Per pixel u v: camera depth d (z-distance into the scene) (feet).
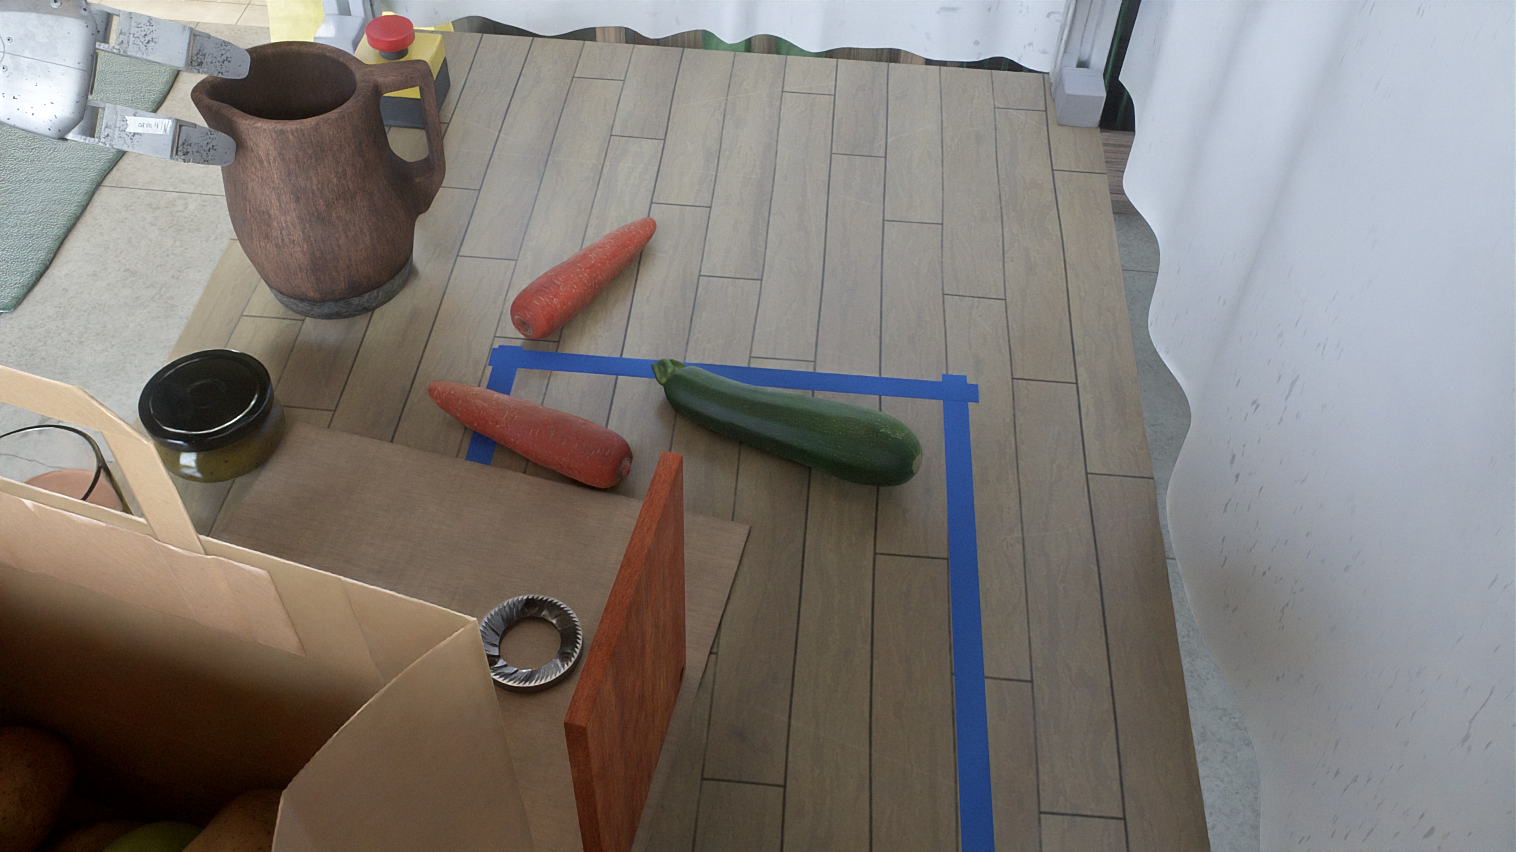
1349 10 2.284
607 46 4.104
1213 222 2.932
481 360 3.194
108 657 1.866
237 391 2.879
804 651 2.677
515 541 2.821
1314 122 2.300
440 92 3.839
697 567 2.789
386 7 4.188
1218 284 2.957
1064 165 3.766
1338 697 2.155
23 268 7.129
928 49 4.086
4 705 2.166
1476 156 1.790
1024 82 4.035
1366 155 2.061
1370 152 2.049
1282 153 2.623
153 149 2.694
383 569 2.765
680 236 3.516
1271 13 2.608
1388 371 2.027
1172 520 2.889
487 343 3.233
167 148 2.708
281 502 2.874
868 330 3.298
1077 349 3.274
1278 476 2.372
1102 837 2.431
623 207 3.590
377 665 1.598
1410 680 1.855
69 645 1.876
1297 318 2.291
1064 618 2.746
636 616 2.005
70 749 2.163
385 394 3.112
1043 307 3.371
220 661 1.746
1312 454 2.255
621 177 3.676
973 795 2.478
